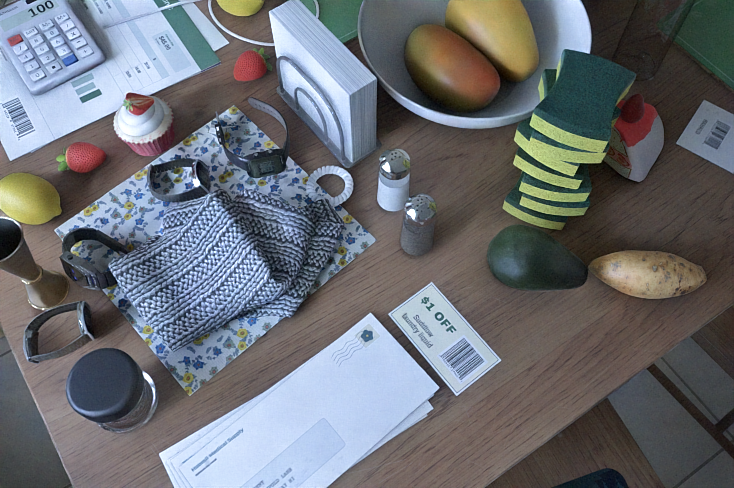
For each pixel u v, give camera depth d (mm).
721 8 926
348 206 800
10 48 888
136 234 785
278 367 714
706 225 785
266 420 684
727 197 801
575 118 619
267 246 747
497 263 718
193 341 726
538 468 950
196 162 790
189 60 897
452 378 706
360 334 724
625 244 775
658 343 722
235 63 898
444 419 689
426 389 697
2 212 800
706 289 749
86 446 680
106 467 671
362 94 726
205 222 738
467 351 719
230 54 905
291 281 723
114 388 622
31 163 831
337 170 812
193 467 664
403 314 738
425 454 674
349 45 910
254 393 702
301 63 772
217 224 733
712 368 1477
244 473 661
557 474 946
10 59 883
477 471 666
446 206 799
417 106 759
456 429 684
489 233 783
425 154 832
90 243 780
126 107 775
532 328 731
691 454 1397
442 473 665
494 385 704
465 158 829
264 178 817
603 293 748
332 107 761
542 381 705
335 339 727
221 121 853
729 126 845
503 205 791
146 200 805
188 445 677
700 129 844
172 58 899
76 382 625
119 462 673
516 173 818
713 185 809
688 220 788
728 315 1048
